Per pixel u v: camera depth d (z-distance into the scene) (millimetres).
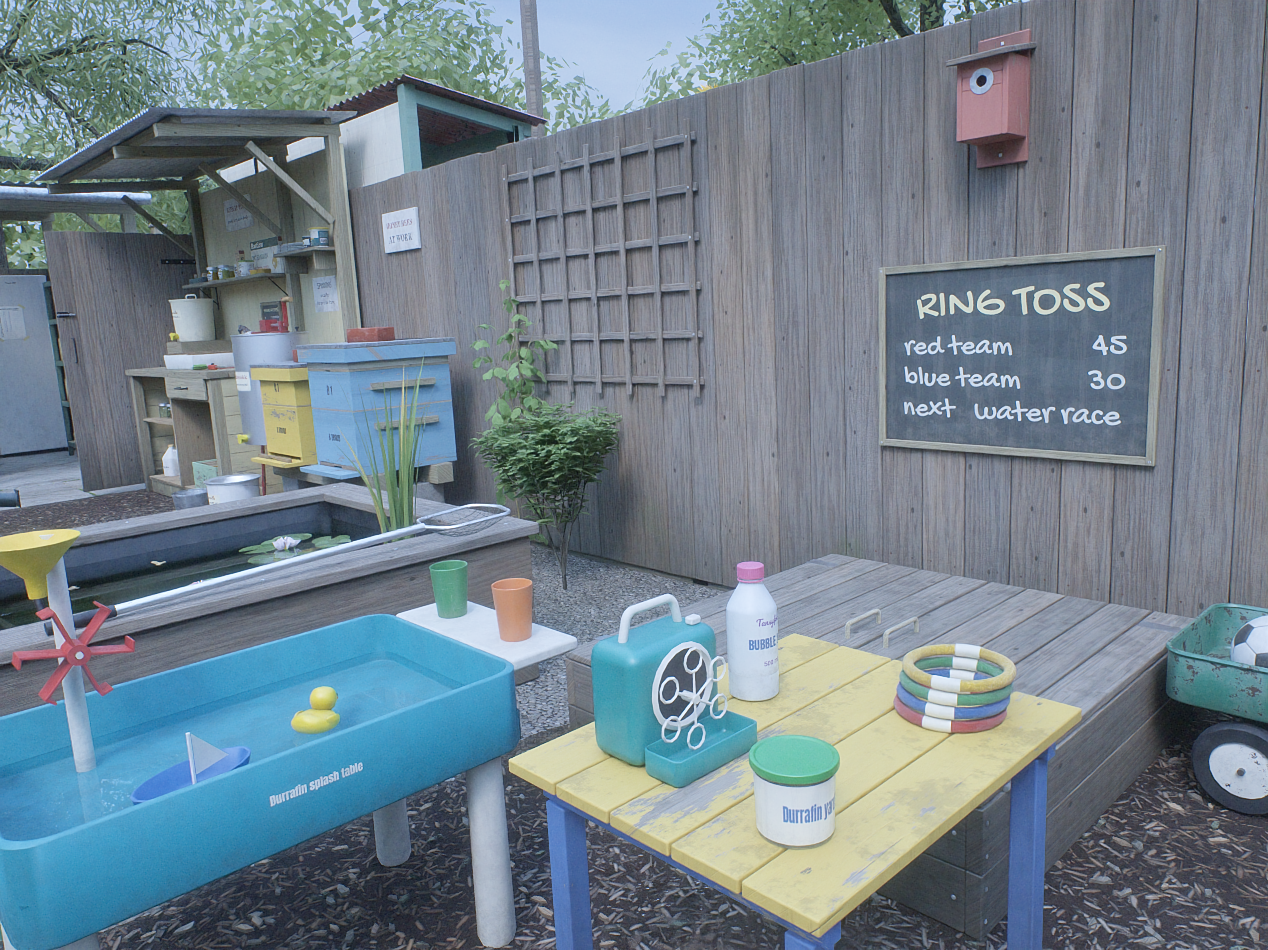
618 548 3964
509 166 4097
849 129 2864
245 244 6156
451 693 1453
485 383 4489
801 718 1255
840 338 3004
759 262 3191
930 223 2721
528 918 1687
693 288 3391
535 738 2408
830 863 926
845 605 2526
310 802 1304
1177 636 2024
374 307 5150
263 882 1838
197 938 1677
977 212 2615
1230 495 2270
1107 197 2366
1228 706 1890
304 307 5667
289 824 1285
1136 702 2009
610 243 3710
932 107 2662
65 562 2864
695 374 3449
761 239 3170
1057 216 2461
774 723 1252
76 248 6262
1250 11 2093
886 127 2775
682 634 1171
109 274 6418
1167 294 2302
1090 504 2515
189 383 5550
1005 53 2367
